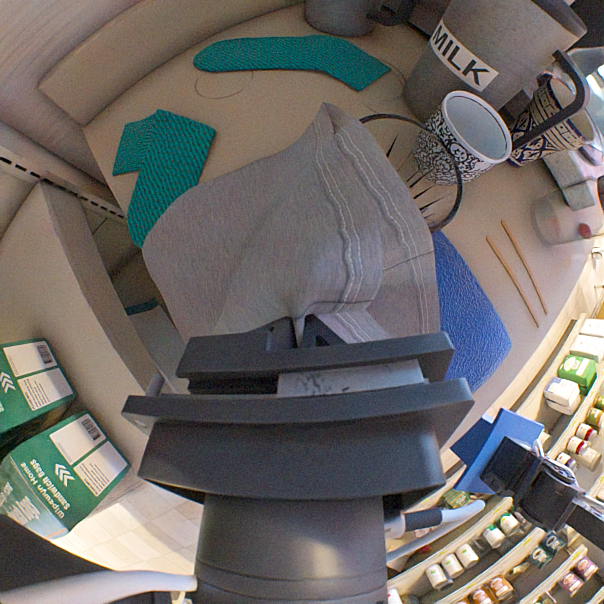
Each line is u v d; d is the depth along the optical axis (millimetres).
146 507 1099
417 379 63
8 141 119
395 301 213
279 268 132
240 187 208
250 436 60
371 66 221
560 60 67
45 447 115
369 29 215
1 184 140
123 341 210
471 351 214
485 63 114
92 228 347
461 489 341
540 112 139
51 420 162
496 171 233
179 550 1106
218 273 206
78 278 192
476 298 220
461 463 1127
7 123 117
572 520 128
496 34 83
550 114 129
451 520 61
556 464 215
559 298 238
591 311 1213
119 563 1083
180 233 206
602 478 386
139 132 213
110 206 336
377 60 221
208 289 205
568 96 121
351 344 74
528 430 346
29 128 151
